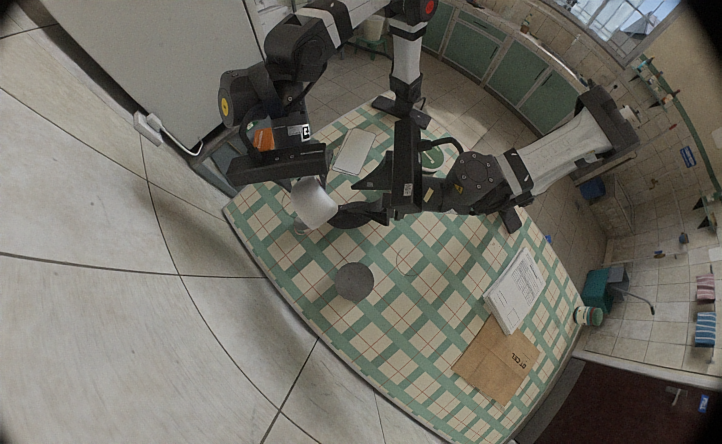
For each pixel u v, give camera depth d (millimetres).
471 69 1558
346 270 390
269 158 199
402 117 539
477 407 337
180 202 290
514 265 407
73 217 65
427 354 387
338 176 496
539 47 796
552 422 604
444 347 390
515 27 896
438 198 262
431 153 396
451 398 351
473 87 1656
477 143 1422
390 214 272
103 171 118
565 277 422
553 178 252
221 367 136
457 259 444
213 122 440
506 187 227
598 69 604
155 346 90
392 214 271
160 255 165
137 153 211
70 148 70
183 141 403
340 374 334
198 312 167
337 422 187
